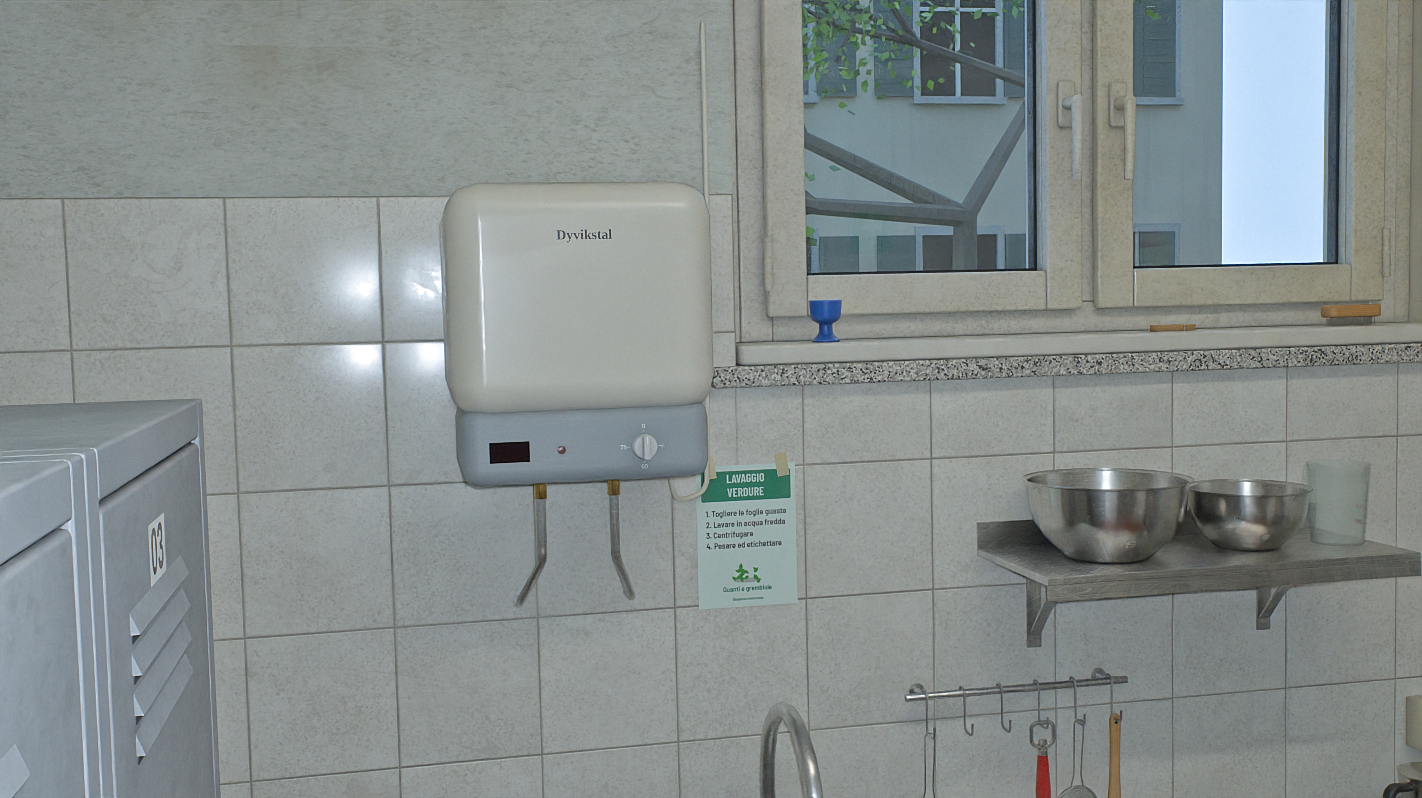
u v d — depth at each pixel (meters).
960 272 2.199
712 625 2.071
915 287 2.180
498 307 1.727
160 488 0.630
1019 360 2.119
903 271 2.212
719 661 2.076
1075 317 2.264
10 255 1.838
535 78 1.965
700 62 2.013
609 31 1.983
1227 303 2.296
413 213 1.942
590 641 2.033
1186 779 2.252
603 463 1.779
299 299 1.918
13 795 0.371
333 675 1.959
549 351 1.744
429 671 1.987
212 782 0.759
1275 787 2.287
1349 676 2.303
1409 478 2.304
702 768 2.081
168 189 1.873
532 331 1.738
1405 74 2.367
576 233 1.741
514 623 2.008
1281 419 2.247
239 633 1.928
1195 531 2.223
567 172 1.983
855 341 2.087
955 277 2.193
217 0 1.871
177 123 1.870
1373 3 2.316
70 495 0.460
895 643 2.133
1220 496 2.049
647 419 1.787
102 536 0.508
